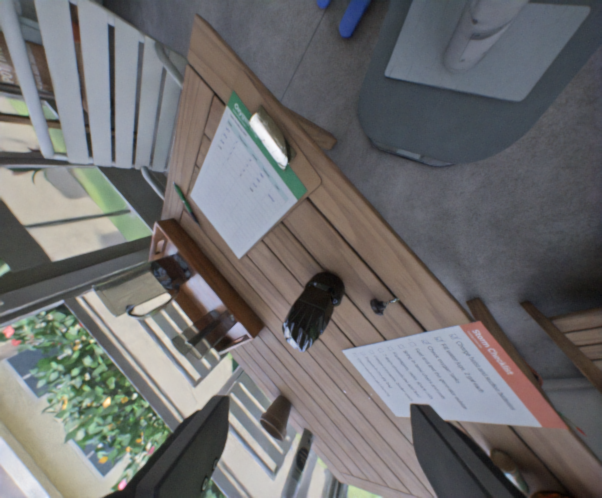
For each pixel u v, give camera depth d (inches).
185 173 17.30
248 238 16.49
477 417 12.74
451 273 35.08
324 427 24.61
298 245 14.29
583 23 13.89
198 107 13.57
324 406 22.36
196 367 35.99
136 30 17.59
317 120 35.56
